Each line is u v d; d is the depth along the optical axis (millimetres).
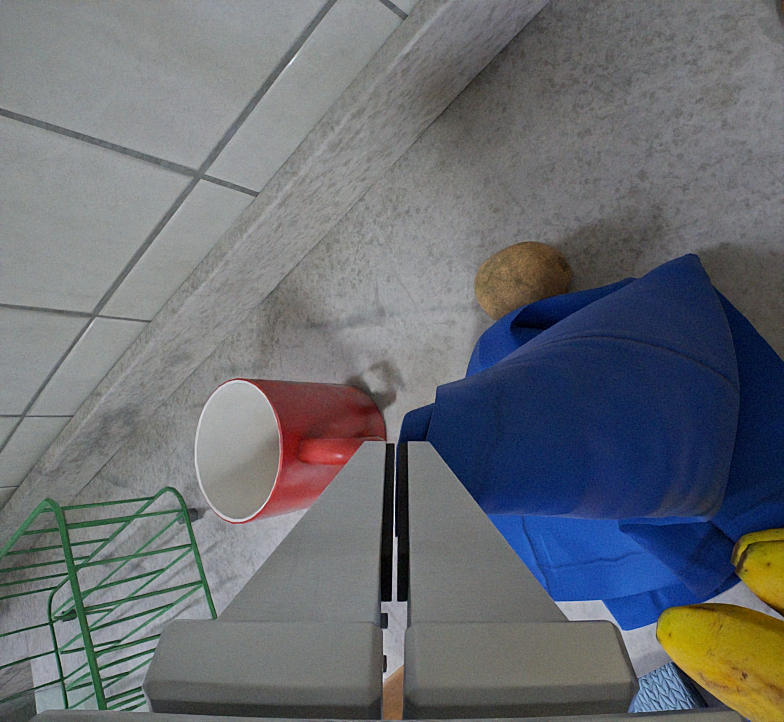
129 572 572
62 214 354
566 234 331
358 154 389
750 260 274
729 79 286
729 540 260
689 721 62
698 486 194
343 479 118
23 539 688
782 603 203
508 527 319
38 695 680
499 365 200
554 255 300
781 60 272
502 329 300
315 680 71
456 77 369
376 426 385
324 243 449
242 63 323
